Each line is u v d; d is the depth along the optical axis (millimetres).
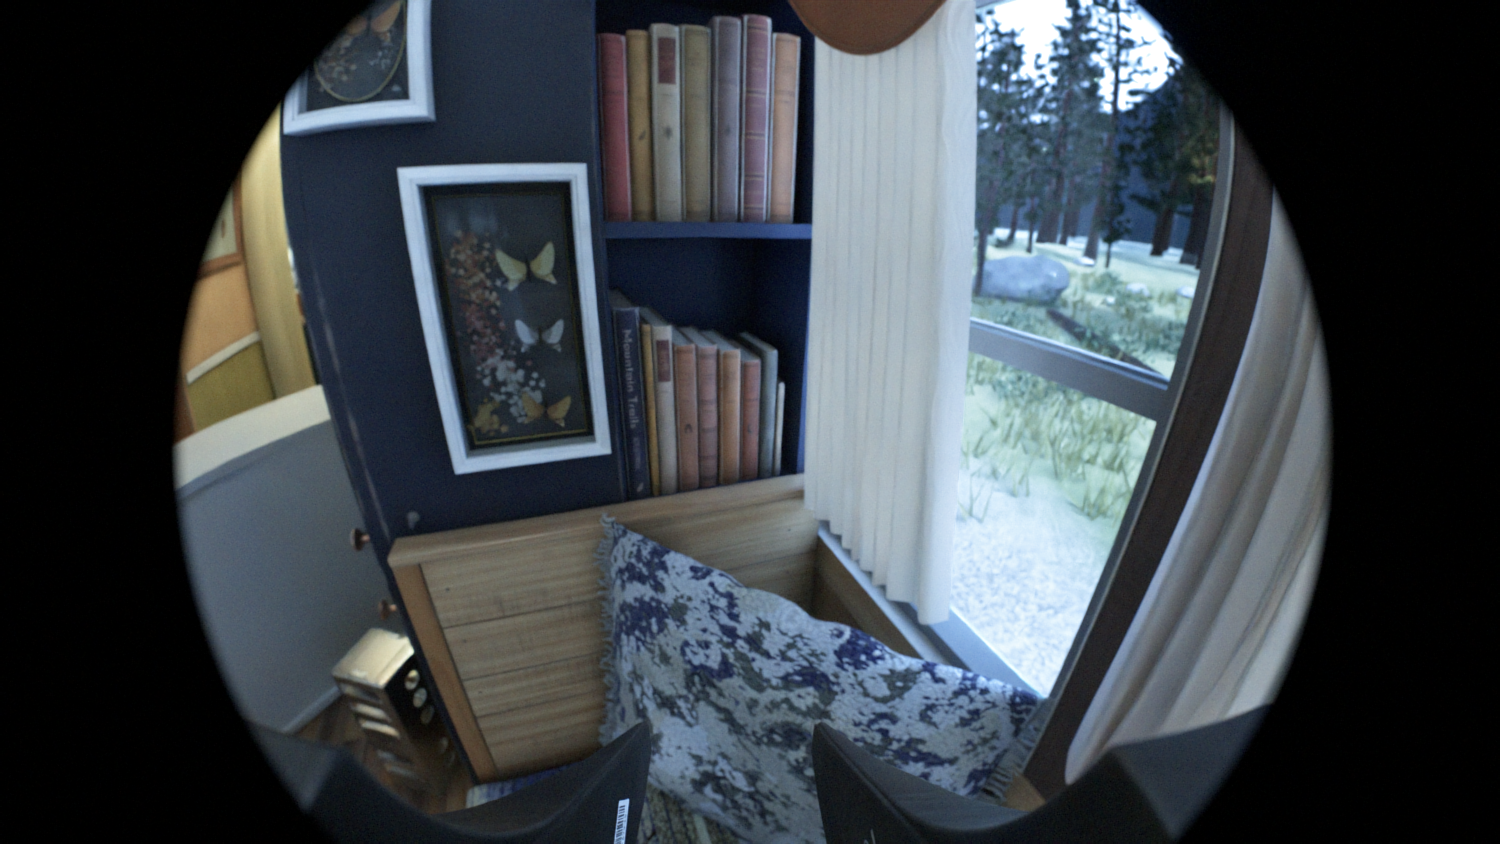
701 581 534
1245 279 218
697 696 520
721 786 541
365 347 473
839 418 569
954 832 52
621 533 587
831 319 546
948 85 326
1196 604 227
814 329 569
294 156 383
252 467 1030
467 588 568
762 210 580
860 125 429
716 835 609
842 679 445
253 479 1035
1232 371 232
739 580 714
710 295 788
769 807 516
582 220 472
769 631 483
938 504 440
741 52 507
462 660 603
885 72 377
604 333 557
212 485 936
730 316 813
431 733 1047
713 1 602
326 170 401
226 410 1400
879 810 75
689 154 531
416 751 994
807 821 503
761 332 791
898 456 456
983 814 61
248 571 1036
